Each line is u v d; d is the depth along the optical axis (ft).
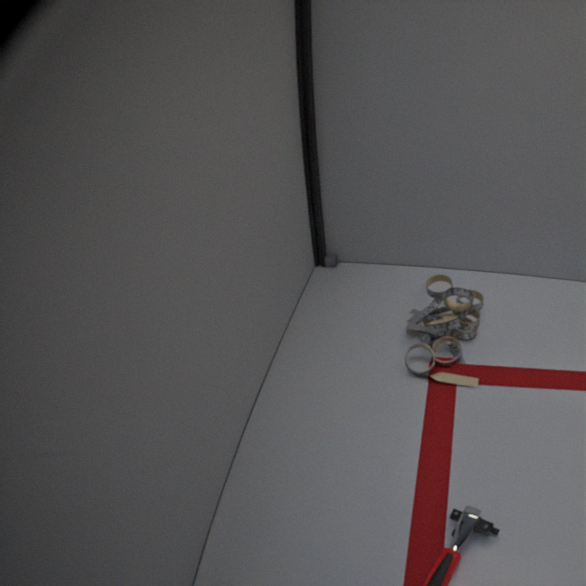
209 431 1.642
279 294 2.295
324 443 1.956
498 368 2.304
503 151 2.336
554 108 2.143
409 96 2.158
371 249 2.812
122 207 0.998
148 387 1.225
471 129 2.265
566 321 2.576
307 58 1.960
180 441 1.425
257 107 1.688
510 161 2.372
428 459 1.928
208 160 1.404
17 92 0.522
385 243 2.778
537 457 1.954
